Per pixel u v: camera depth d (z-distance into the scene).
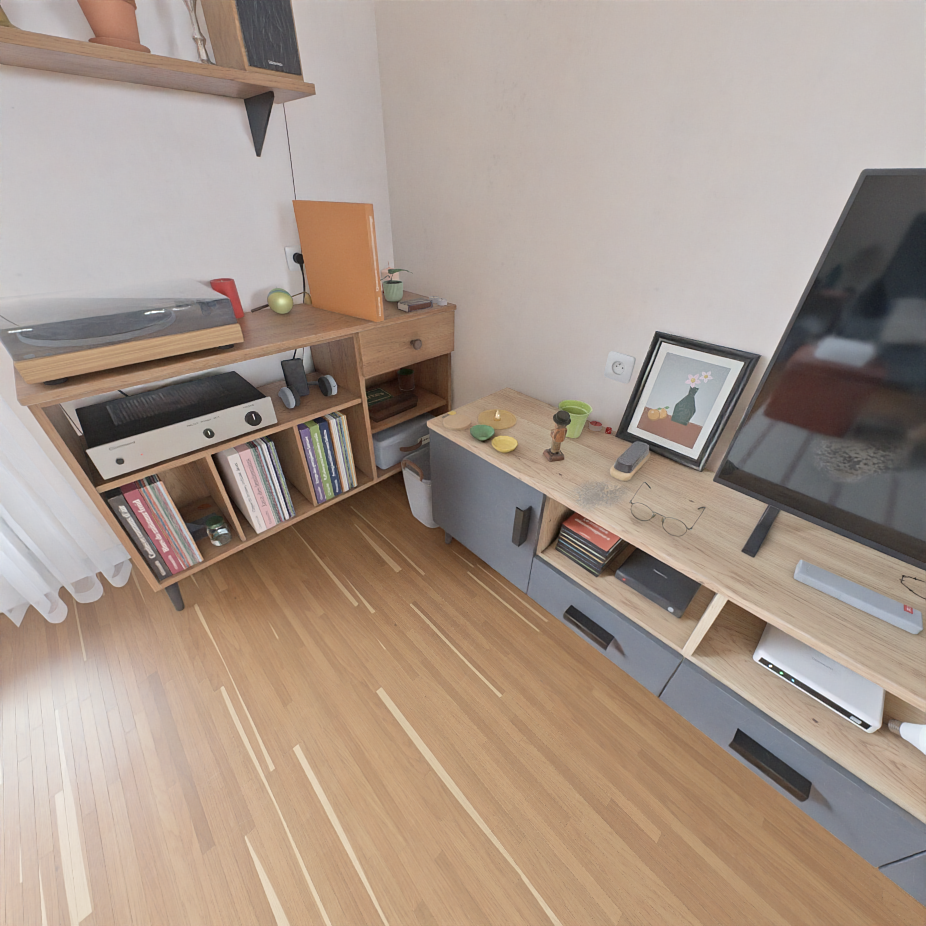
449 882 0.780
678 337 0.977
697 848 0.828
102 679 1.085
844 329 0.627
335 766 0.933
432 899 0.761
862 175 0.554
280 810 0.865
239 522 1.375
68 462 0.890
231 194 1.207
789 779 0.744
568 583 1.024
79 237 1.027
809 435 0.713
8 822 0.840
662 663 0.896
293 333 1.144
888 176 0.538
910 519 0.659
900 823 0.652
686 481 0.973
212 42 1.010
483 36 1.051
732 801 0.893
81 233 1.026
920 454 0.620
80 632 1.196
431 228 1.452
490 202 1.232
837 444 0.689
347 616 1.258
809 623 0.656
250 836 0.830
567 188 1.049
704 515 0.871
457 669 1.126
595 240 1.049
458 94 1.168
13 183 0.919
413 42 1.208
